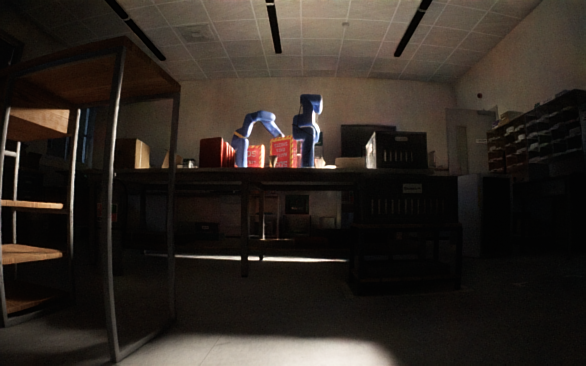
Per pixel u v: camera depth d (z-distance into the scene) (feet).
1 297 3.091
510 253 10.822
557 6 9.990
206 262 10.824
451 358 3.194
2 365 2.179
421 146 8.465
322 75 22.094
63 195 16.573
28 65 3.262
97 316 4.319
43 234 10.767
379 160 8.545
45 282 5.807
